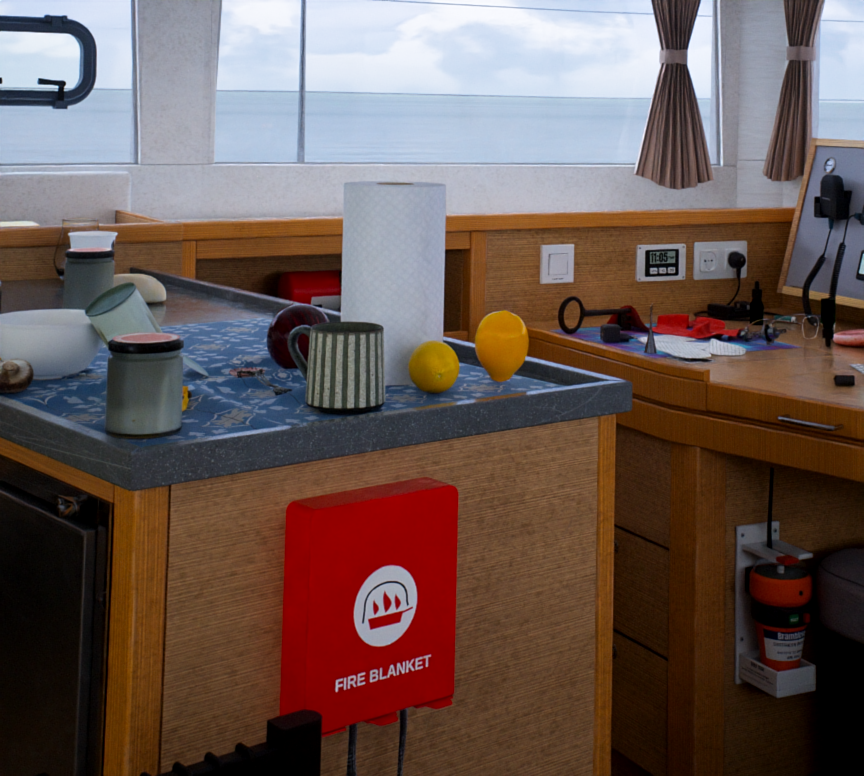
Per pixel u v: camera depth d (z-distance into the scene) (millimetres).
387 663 1615
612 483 1871
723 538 2809
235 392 1839
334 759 1634
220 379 1860
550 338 3168
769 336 3190
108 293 1921
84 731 1544
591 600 1854
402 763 1634
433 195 1916
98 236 2759
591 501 1852
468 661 1741
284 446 1574
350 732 1592
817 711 2942
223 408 1708
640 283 3596
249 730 1571
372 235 1896
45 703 1594
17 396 1810
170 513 1513
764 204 3915
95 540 1545
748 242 3746
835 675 2810
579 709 1844
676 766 2825
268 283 3474
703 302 3683
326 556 1567
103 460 1514
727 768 2842
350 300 1914
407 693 1632
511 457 1775
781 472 2899
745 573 2848
